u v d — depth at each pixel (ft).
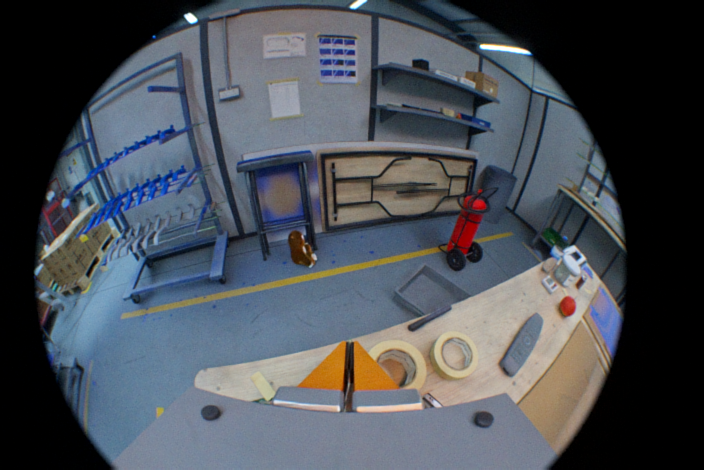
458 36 8.246
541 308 1.501
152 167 3.775
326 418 0.170
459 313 1.559
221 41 2.255
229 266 5.431
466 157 5.796
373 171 5.565
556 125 3.718
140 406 2.586
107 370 2.902
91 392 2.318
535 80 5.898
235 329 4.114
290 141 4.665
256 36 2.436
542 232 5.807
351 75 3.694
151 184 2.953
